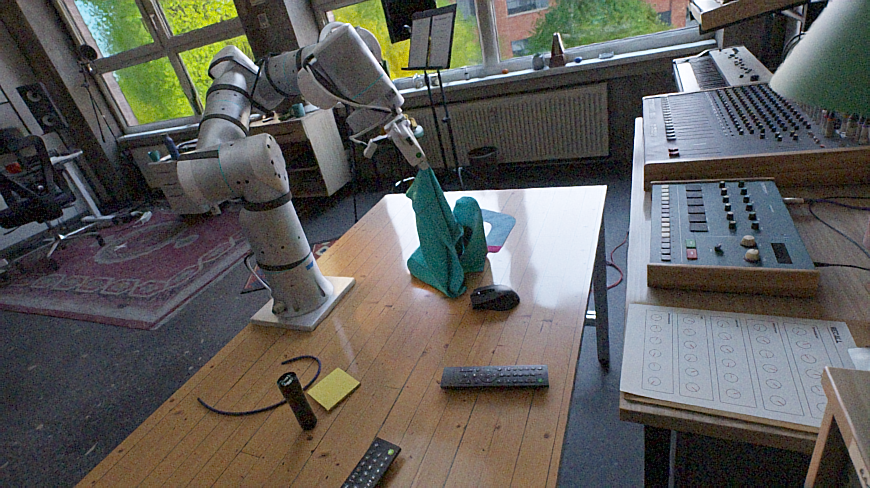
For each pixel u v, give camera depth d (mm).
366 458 675
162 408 909
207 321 2566
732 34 2419
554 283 984
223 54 1158
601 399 1523
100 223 4935
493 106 3289
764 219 858
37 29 4663
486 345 860
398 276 1159
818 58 203
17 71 4854
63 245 4129
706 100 1457
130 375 2265
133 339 2573
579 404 1524
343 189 4088
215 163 913
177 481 740
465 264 1110
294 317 1066
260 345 1026
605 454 1350
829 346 632
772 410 568
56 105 4826
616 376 1592
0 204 4731
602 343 1617
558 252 1090
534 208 1328
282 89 1151
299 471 704
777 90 224
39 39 4679
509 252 1141
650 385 641
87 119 5083
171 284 3109
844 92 190
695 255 802
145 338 2553
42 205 3752
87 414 2068
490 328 901
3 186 3590
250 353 1007
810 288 711
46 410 2165
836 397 409
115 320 2821
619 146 3210
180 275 3210
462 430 703
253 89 1180
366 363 891
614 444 1371
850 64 189
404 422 742
